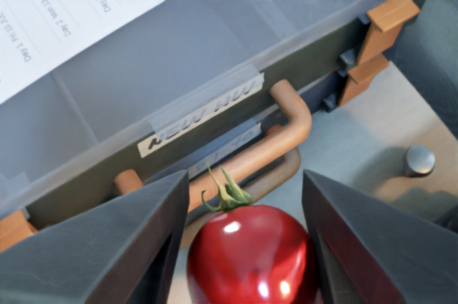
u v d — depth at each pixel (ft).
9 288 0.244
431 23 2.036
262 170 1.630
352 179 1.623
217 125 1.272
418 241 0.299
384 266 0.271
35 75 1.073
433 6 2.020
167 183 0.430
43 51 1.094
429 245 0.292
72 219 0.341
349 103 1.717
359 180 1.622
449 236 0.302
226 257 0.402
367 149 1.660
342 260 0.349
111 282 0.278
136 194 0.399
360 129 1.685
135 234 0.323
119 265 0.291
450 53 2.012
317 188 0.416
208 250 0.412
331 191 0.402
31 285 0.249
